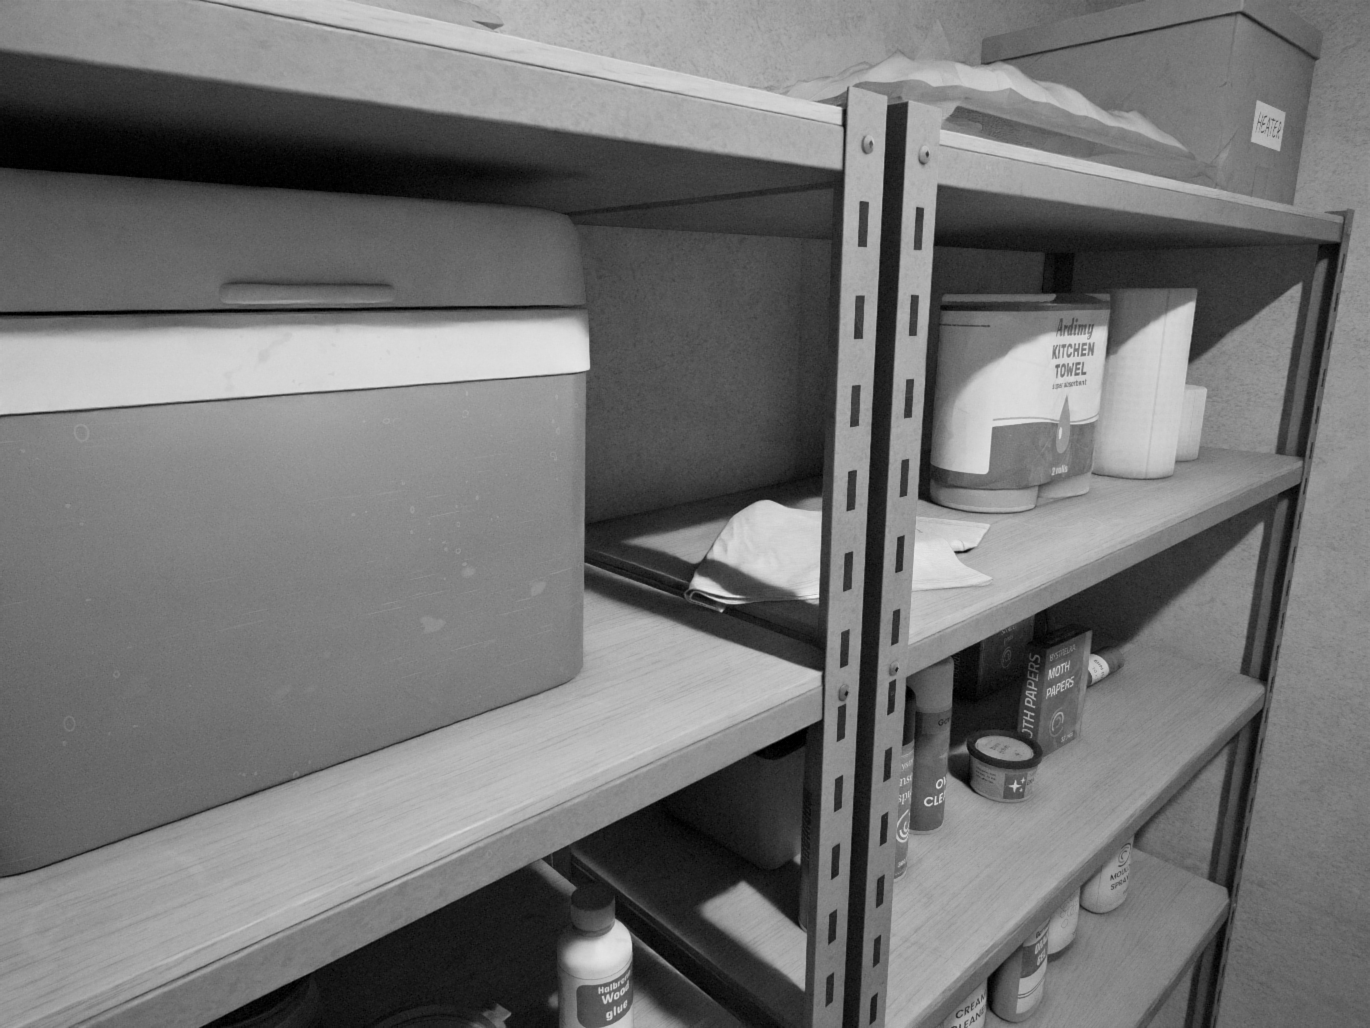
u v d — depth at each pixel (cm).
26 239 31.5
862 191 48.3
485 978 75.4
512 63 33.6
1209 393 135.1
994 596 67.9
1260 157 104.4
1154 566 145.3
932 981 75.0
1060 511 94.0
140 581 35.9
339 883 34.9
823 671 54.4
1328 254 118.9
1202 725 119.2
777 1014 71.8
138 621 36.2
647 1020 71.0
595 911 60.6
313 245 38.0
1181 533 93.5
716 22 90.3
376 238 39.8
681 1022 70.8
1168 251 136.1
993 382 89.5
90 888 34.7
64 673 34.8
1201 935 131.4
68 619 34.5
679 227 86.6
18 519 32.8
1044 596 73.5
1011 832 95.6
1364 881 130.5
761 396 104.6
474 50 32.6
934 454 96.3
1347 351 121.7
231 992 32.5
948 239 107.0
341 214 38.7
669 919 82.5
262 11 27.8
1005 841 94.1
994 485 91.8
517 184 52.3
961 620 65.0
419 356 41.9
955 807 100.3
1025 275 141.2
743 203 63.6
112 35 25.2
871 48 106.9
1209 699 126.8
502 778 42.4
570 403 48.6
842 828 58.2
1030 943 112.8
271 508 38.8
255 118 32.5
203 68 26.8
